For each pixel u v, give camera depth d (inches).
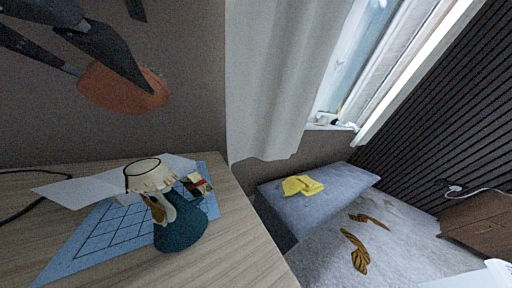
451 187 37.97
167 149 14.98
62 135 10.08
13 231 5.61
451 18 22.35
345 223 35.14
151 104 6.81
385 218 39.03
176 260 5.38
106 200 7.68
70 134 10.26
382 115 36.42
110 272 4.77
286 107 15.10
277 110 14.80
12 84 7.74
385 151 50.62
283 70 12.41
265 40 10.40
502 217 25.56
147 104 6.56
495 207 26.93
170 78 11.23
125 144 12.57
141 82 5.54
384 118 38.77
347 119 46.20
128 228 6.30
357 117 42.71
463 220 30.22
